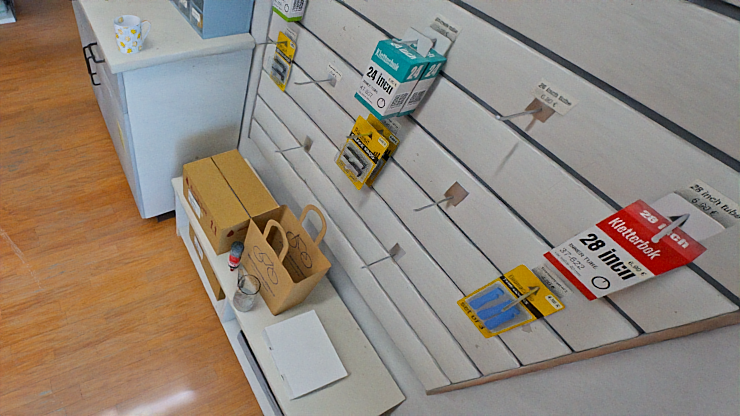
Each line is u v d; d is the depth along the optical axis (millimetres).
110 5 1192
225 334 1428
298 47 879
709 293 339
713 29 289
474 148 541
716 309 337
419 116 619
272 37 970
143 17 1143
